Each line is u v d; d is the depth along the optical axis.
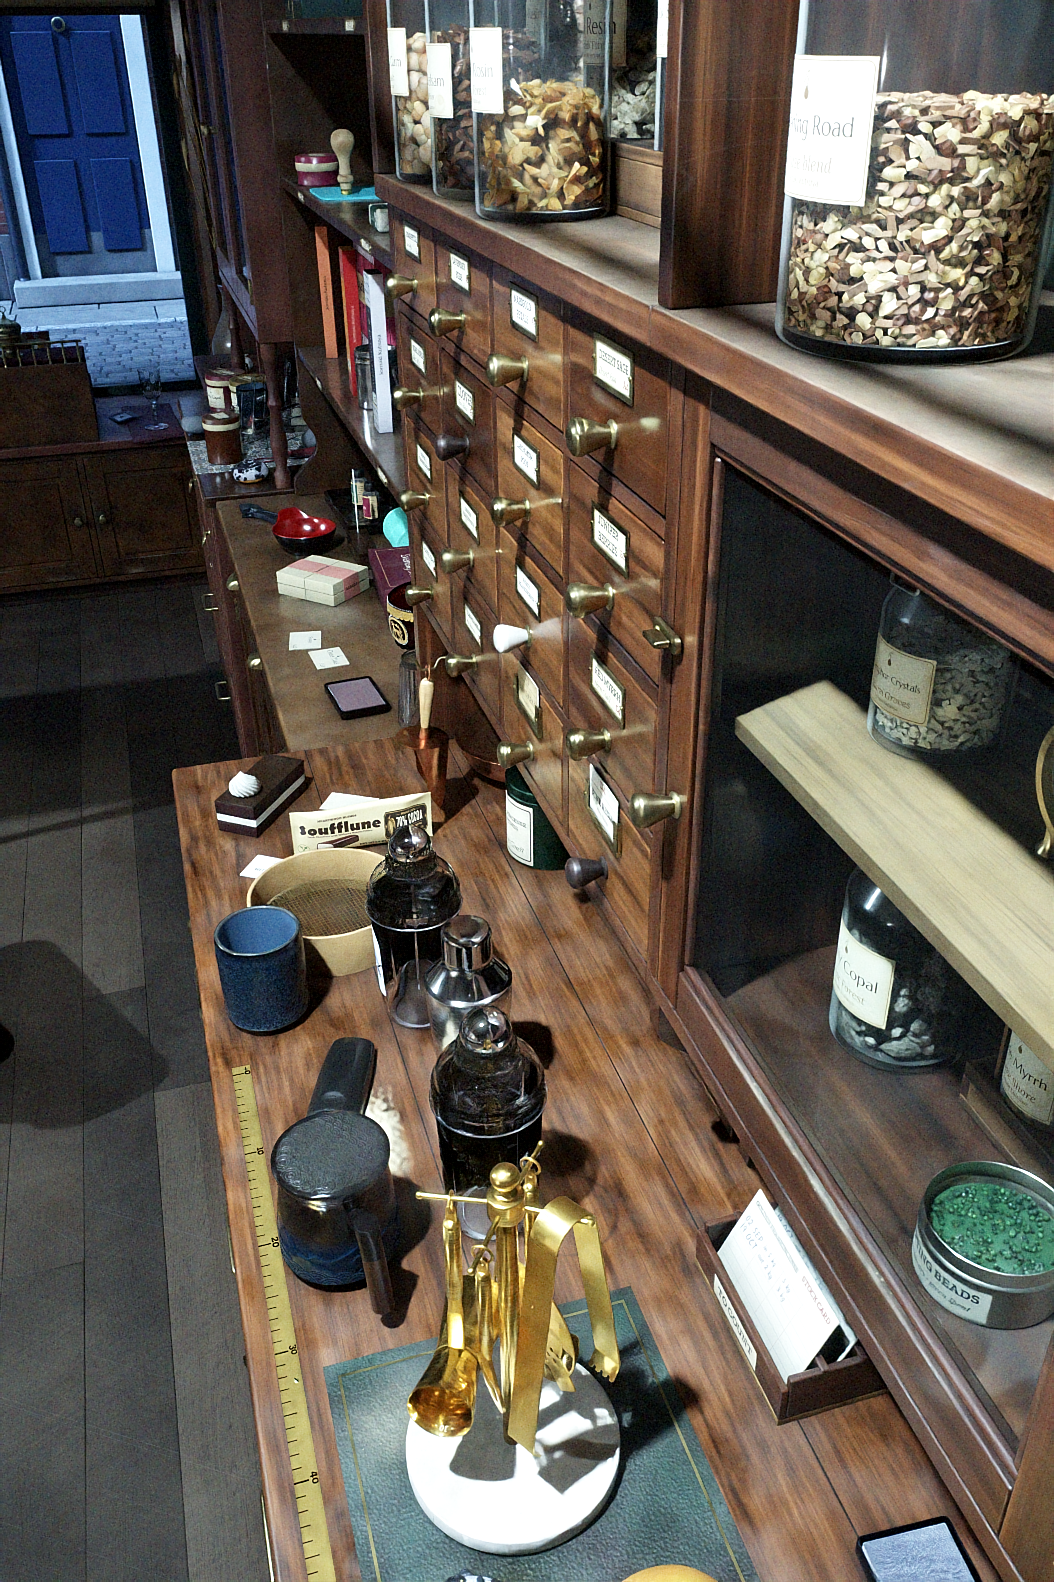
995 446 0.473
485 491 1.202
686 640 0.780
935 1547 0.793
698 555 0.742
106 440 4.282
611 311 0.774
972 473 0.460
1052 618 0.452
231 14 2.351
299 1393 0.899
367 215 1.920
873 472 0.524
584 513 0.927
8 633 4.304
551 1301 0.736
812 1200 0.731
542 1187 1.057
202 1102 2.417
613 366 0.824
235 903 1.403
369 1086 1.154
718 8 0.636
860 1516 0.822
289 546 2.407
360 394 2.168
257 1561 1.693
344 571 2.251
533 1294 0.744
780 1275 0.913
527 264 0.917
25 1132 2.355
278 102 2.387
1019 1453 0.566
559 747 1.088
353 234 1.807
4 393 4.137
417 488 1.495
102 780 3.456
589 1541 0.810
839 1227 0.702
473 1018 0.929
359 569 2.262
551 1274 0.729
